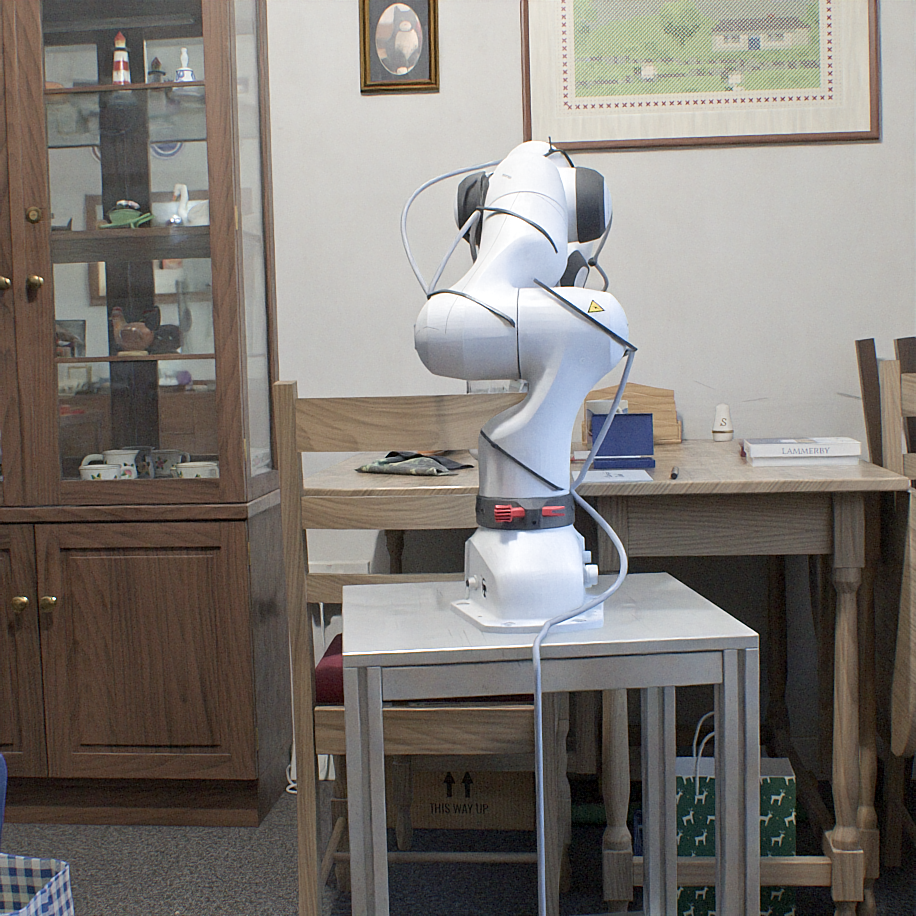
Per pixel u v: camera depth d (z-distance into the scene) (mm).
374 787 1426
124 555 2625
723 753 1460
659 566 2877
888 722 2070
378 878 1434
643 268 2831
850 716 2000
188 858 2517
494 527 1576
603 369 1581
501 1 2815
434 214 2863
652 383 2848
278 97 2875
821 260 2796
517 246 1634
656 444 2693
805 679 2867
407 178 2863
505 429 1575
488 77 2830
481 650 1425
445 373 1608
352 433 1840
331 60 2858
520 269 1645
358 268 2888
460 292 1594
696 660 1448
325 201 2883
